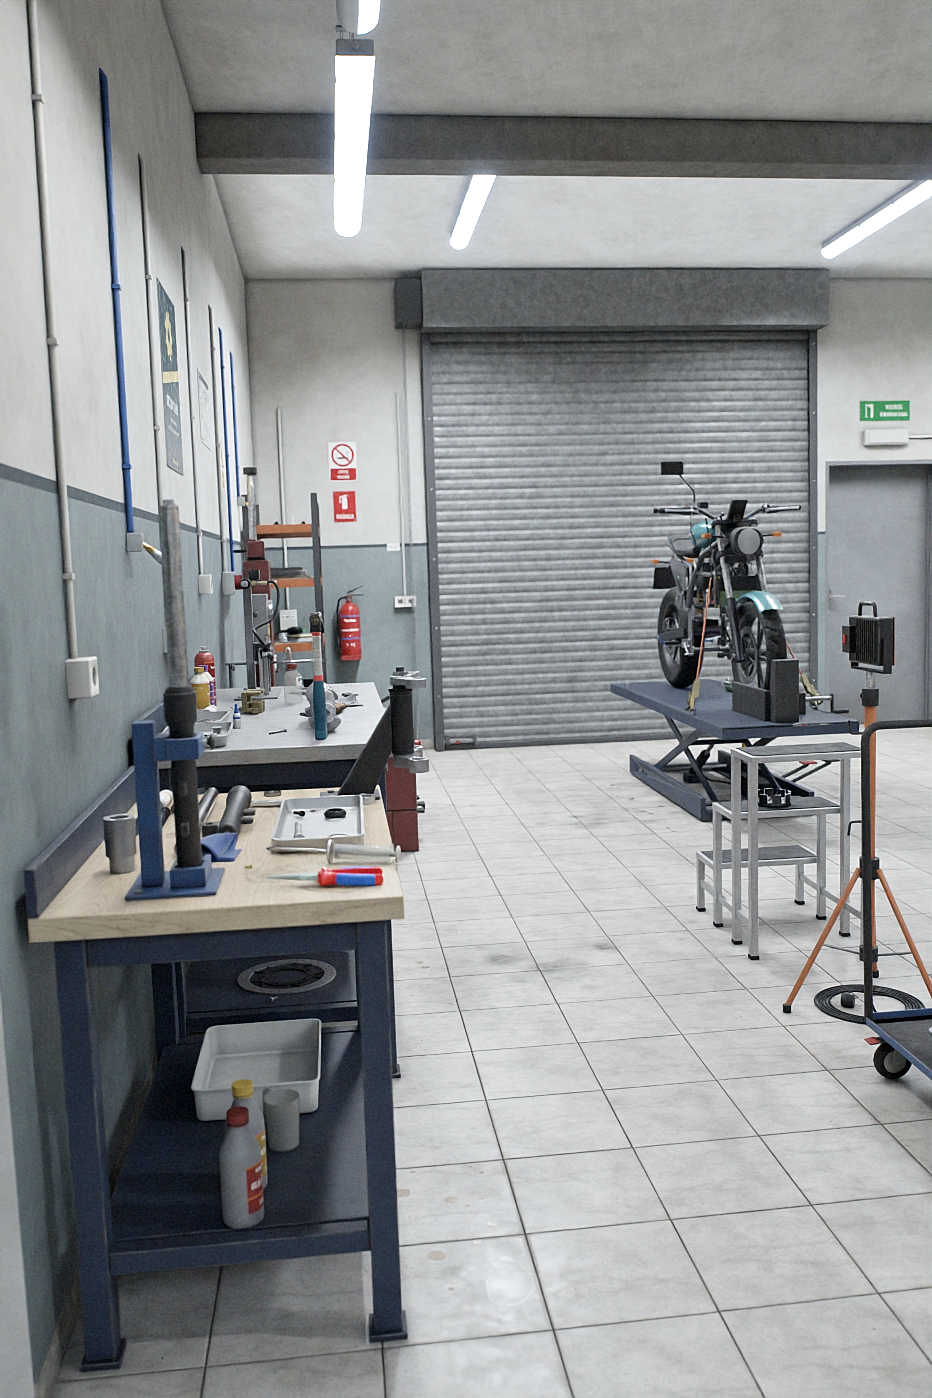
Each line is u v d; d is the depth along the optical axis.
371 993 1.943
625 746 8.450
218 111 5.154
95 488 2.618
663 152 5.413
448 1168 2.580
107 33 3.009
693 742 6.246
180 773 1.957
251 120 5.183
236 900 1.904
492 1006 3.529
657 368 8.505
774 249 7.767
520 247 7.535
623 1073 3.034
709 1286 2.126
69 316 2.420
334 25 4.374
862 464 8.791
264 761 2.900
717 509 8.637
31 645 2.006
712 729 5.567
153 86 3.852
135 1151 2.293
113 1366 1.949
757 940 3.857
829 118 5.459
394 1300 2.005
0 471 1.859
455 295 8.007
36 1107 1.902
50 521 2.182
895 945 3.957
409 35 4.478
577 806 6.410
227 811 2.419
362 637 8.476
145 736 1.947
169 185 4.173
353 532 8.391
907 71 4.945
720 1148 2.629
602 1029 3.327
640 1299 2.096
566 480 8.491
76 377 2.465
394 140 5.265
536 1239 2.295
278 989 3.159
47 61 2.307
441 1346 1.985
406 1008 3.535
